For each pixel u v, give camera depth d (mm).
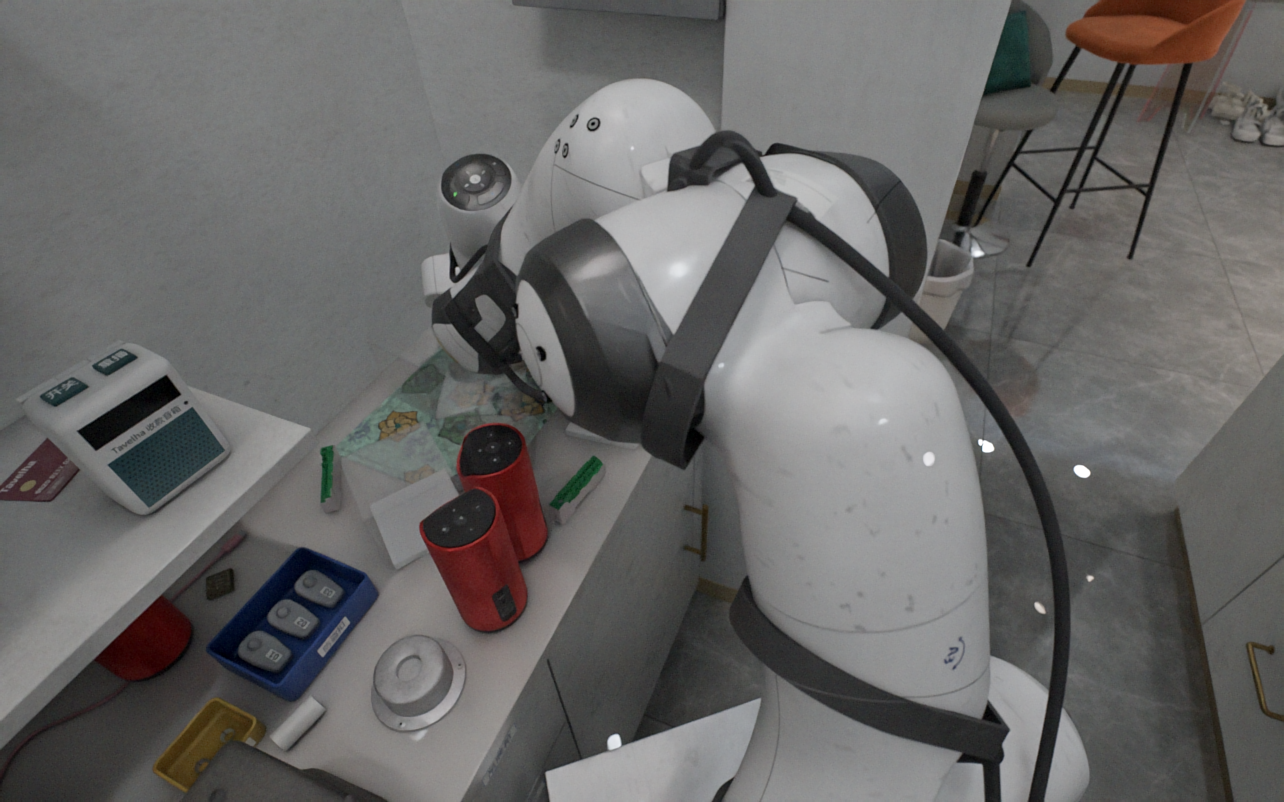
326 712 619
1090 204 2828
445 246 1044
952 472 249
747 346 276
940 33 582
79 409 420
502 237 471
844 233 299
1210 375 2028
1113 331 2199
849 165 318
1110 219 2731
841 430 240
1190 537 1471
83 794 574
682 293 271
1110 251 2554
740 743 720
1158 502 1690
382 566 734
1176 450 1814
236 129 682
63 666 406
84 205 574
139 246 624
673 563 1176
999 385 2027
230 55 657
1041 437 1866
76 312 589
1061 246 2592
